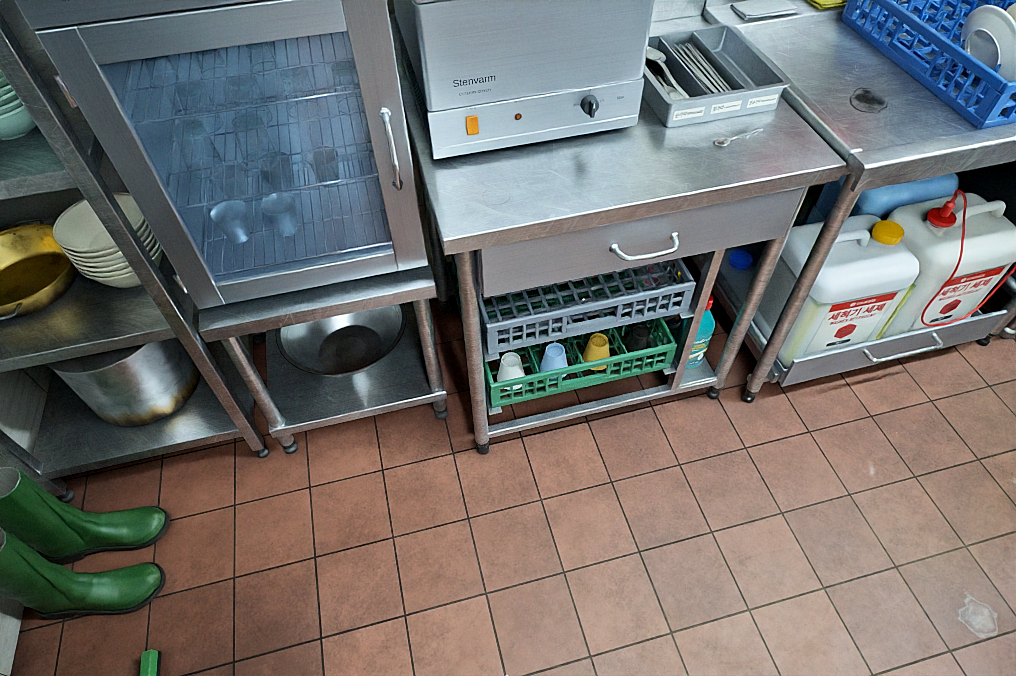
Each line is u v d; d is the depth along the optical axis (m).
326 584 1.596
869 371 1.970
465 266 1.233
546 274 1.273
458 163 1.262
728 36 1.472
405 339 1.901
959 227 1.721
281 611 1.557
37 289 1.440
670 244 1.299
